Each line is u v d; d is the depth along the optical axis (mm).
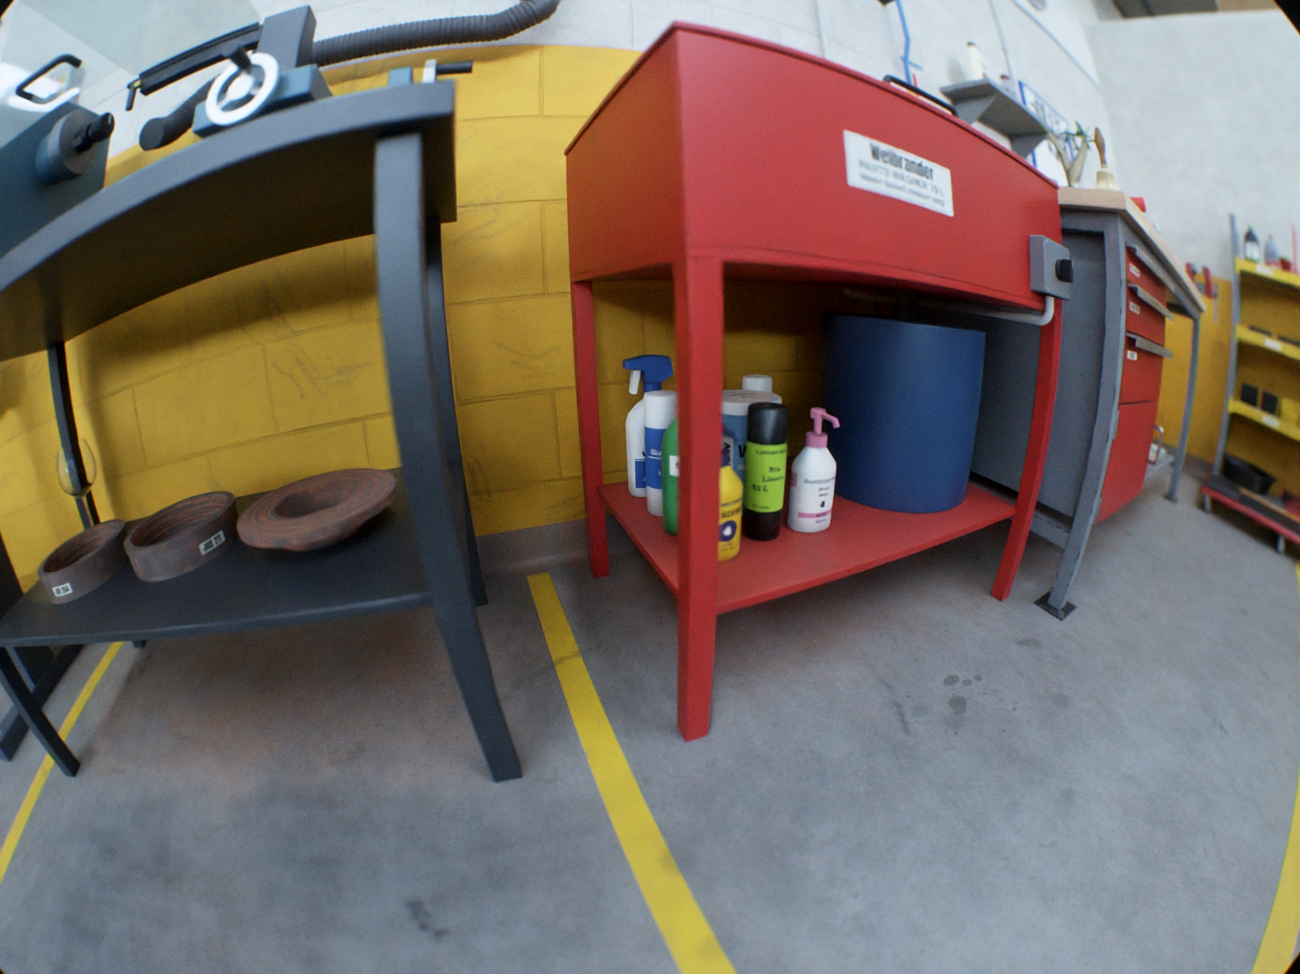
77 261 215
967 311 802
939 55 976
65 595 360
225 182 267
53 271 191
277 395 822
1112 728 493
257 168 272
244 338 753
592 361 930
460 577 475
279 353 796
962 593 944
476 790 575
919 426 785
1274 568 639
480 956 340
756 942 362
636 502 939
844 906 386
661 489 855
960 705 653
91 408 608
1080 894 269
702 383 479
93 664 601
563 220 906
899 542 747
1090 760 458
